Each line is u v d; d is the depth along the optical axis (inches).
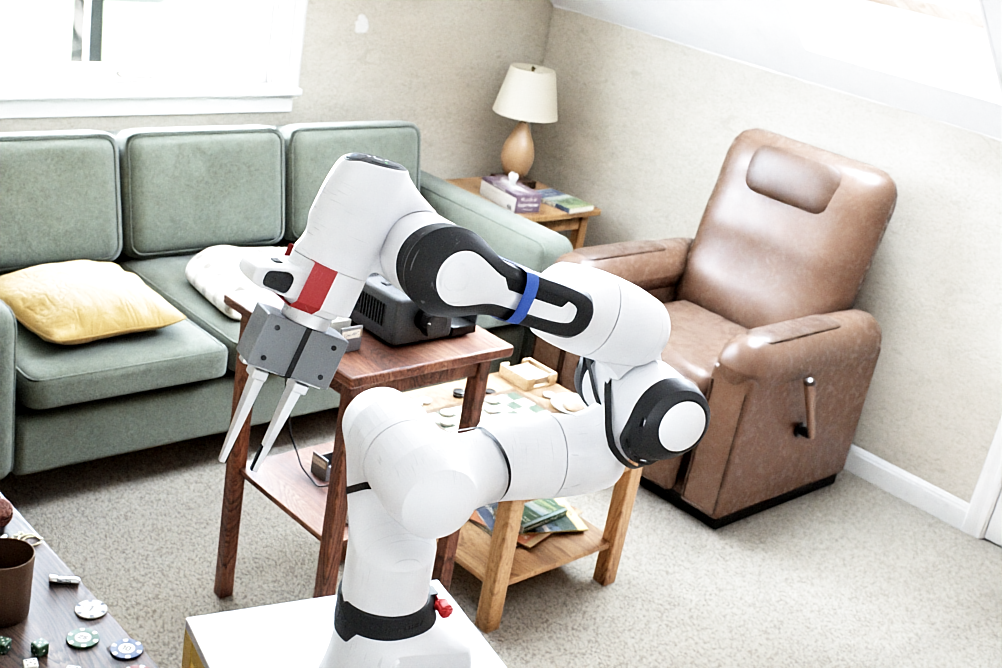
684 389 61.57
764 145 159.96
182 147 148.96
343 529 104.43
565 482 62.40
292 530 132.34
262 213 158.03
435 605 63.91
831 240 153.01
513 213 170.75
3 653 59.51
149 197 147.38
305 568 126.25
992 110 143.52
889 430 163.77
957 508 157.84
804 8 154.44
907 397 161.19
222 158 152.50
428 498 55.96
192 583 120.77
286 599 120.89
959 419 156.44
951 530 157.40
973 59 142.77
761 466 146.50
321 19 168.00
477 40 187.88
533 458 61.13
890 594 140.49
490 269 53.48
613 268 158.13
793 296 155.75
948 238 154.01
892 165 157.99
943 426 158.15
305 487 112.92
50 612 63.12
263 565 125.52
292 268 53.41
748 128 172.76
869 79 154.81
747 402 138.76
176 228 150.57
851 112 161.05
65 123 149.71
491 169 200.61
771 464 147.97
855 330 149.87
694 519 149.03
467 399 109.65
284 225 162.22
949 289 154.89
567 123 197.03
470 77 189.86
